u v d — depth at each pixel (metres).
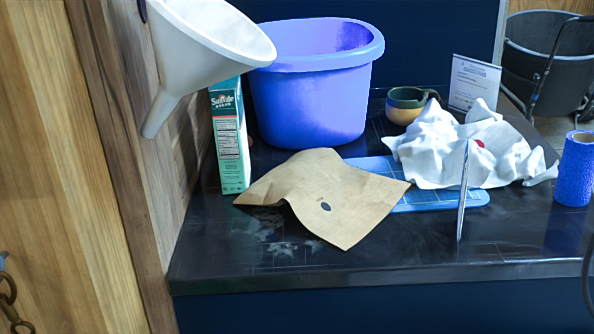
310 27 1.088
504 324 0.765
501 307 0.749
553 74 2.583
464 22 1.122
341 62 0.881
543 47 2.987
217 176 0.916
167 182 0.734
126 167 0.628
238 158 0.829
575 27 2.865
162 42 0.536
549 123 3.093
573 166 0.771
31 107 0.488
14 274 0.580
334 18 1.079
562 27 2.319
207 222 0.798
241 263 0.712
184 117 0.867
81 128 0.564
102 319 0.616
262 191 0.814
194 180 0.904
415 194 0.837
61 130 0.518
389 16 1.110
